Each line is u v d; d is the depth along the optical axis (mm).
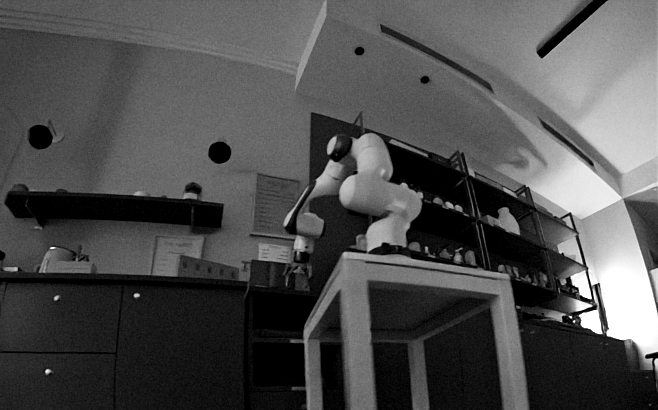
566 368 1820
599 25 1372
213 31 1445
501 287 683
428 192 2168
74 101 1152
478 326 1495
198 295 955
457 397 1365
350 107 2001
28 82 1024
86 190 1177
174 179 1394
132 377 831
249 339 1048
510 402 658
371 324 998
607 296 3147
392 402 1216
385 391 1210
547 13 1369
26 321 693
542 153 2433
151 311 881
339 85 1800
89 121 1192
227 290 1001
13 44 972
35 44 1034
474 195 1993
